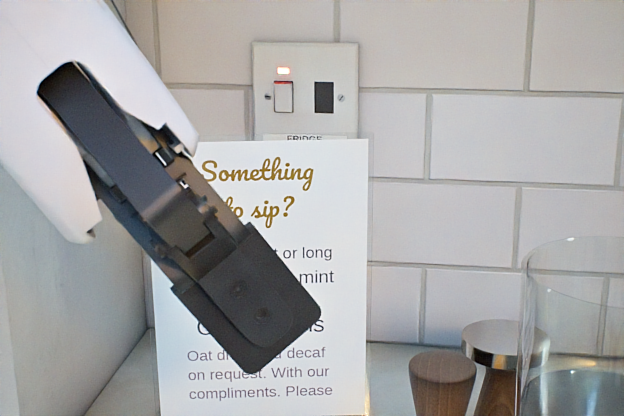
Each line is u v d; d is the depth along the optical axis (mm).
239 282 282
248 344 295
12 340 594
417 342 818
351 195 640
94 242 724
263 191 636
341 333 672
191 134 261
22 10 236
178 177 272
